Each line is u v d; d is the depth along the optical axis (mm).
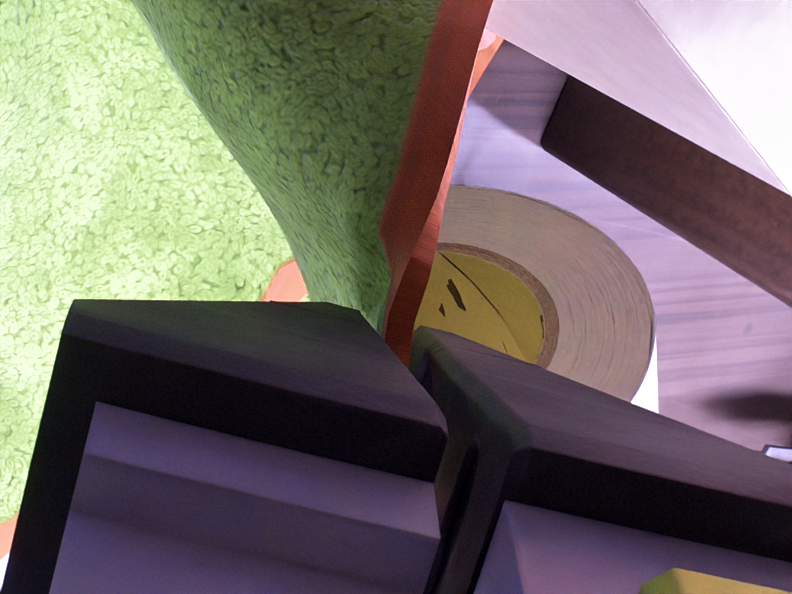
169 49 210
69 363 130
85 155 273
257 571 122
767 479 137
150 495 123
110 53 269
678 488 133
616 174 347
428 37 195
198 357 132
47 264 277
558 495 133
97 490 123
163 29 209
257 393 131
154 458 125
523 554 125
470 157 351
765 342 436
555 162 366
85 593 114
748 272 325
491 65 345
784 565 133
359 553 125
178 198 280
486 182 357
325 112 191
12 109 260
